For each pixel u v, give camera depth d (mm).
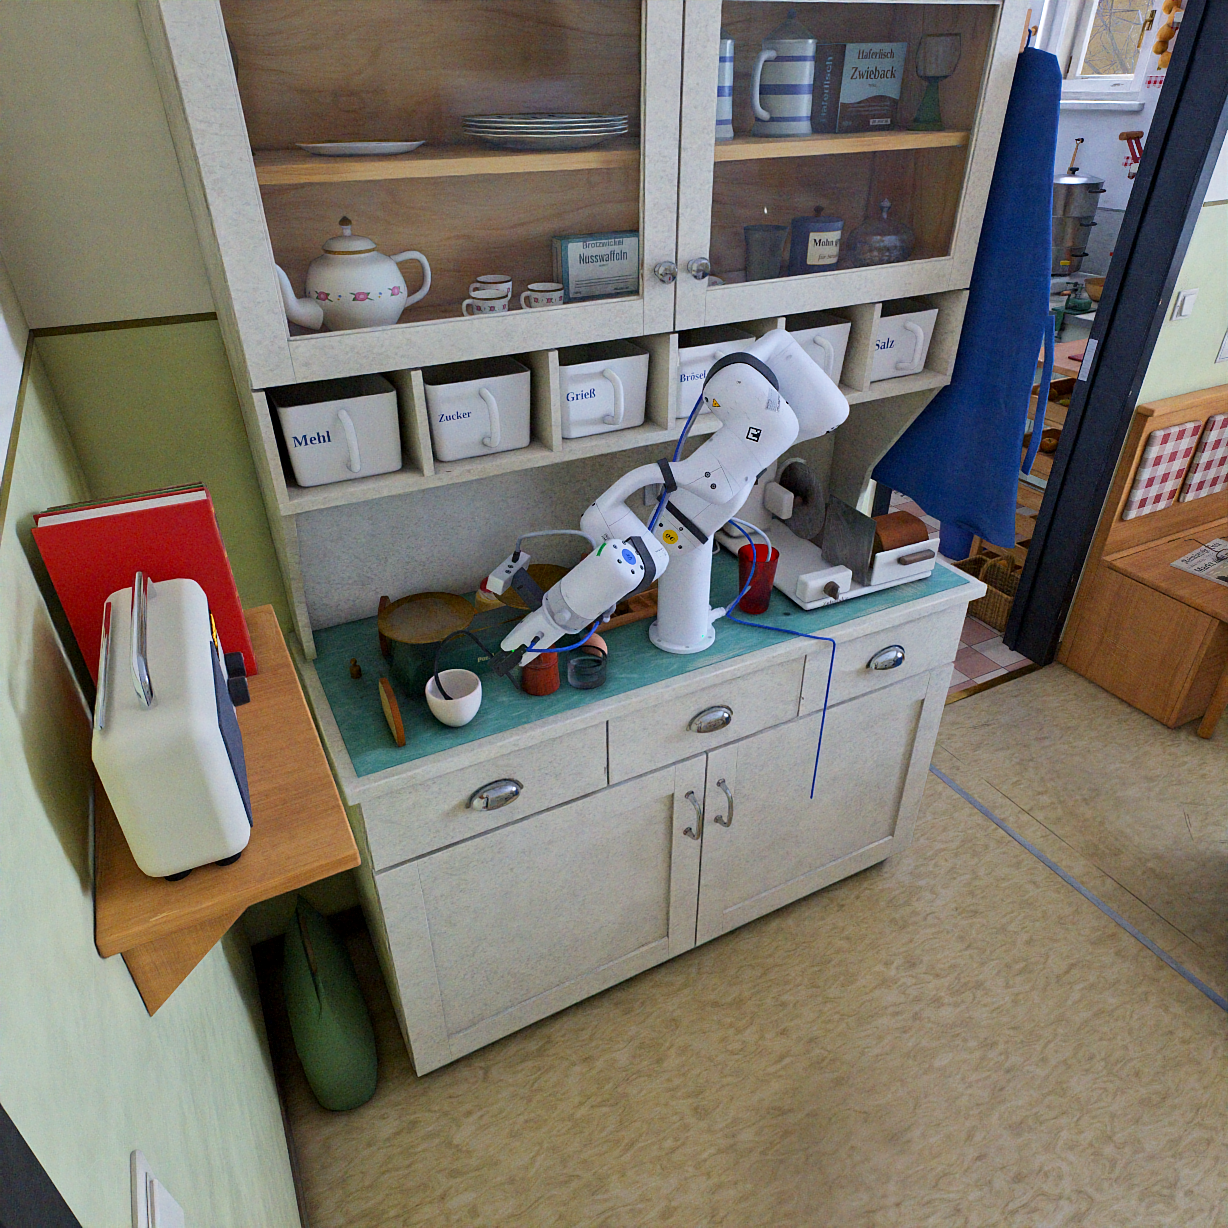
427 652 1486
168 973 771
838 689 1778
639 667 1565
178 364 1379
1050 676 3006
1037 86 1489
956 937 2107
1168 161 2299
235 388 1421
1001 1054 1860
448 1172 1669
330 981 1704
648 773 1636
